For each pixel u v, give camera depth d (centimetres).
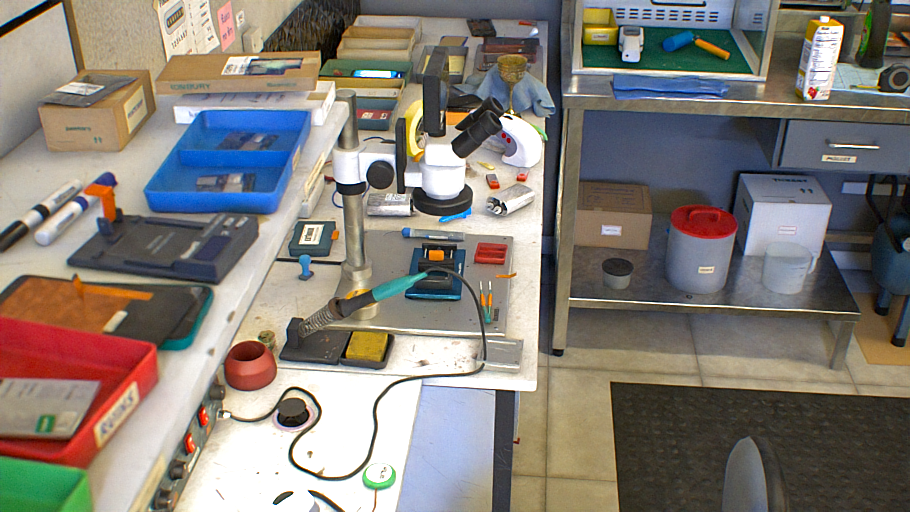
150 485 54.0
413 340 134.1
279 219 81.0
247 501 106.2
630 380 258.2
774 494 108.4
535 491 220.9
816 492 219.7
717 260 253.8
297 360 128.9
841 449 232.9
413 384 125.2
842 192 295.8
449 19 277.3
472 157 189.9
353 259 145.0
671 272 261.6
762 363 265.0
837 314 251.9
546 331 278.8
